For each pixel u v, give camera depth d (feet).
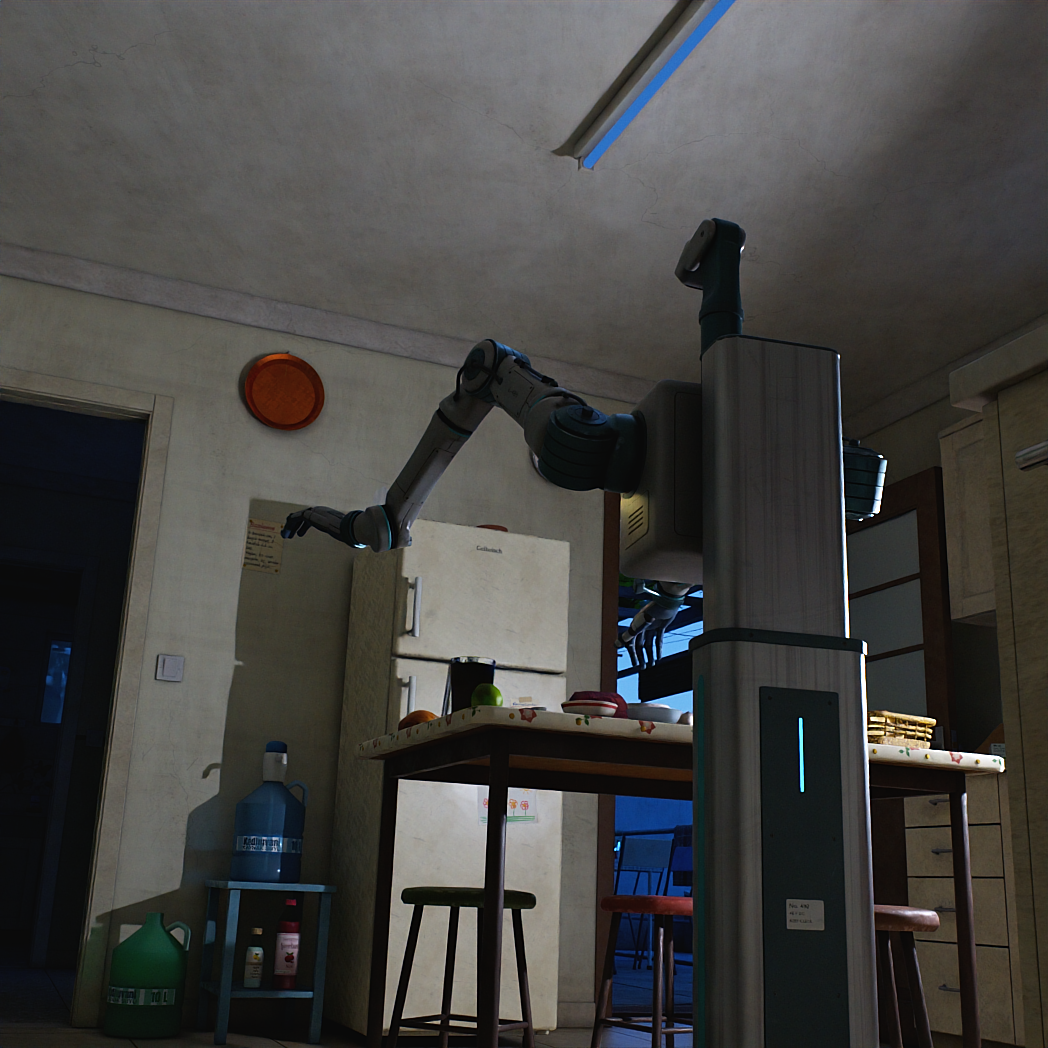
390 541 6.787
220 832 13.699
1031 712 3.023
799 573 4.942
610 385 16.958
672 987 9.615
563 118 11.379
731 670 4.725
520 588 13.441
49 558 21.868
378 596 13.642
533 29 10.221
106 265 14.469
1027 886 2.966
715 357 5.191
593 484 5.600
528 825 12.832
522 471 16.241
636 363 16.546
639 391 17.119
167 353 14.762
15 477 21.909
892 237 13.165
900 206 12.576
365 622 14.003
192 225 13.520
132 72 10.985
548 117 11.373
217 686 14.063
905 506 15.486
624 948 35.965
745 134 11.502
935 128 11.295
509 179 12.391
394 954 11.989
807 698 4.750
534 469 16.318
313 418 15.180
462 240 13.595
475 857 12.532
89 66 10.928
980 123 11.196
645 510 5.426
